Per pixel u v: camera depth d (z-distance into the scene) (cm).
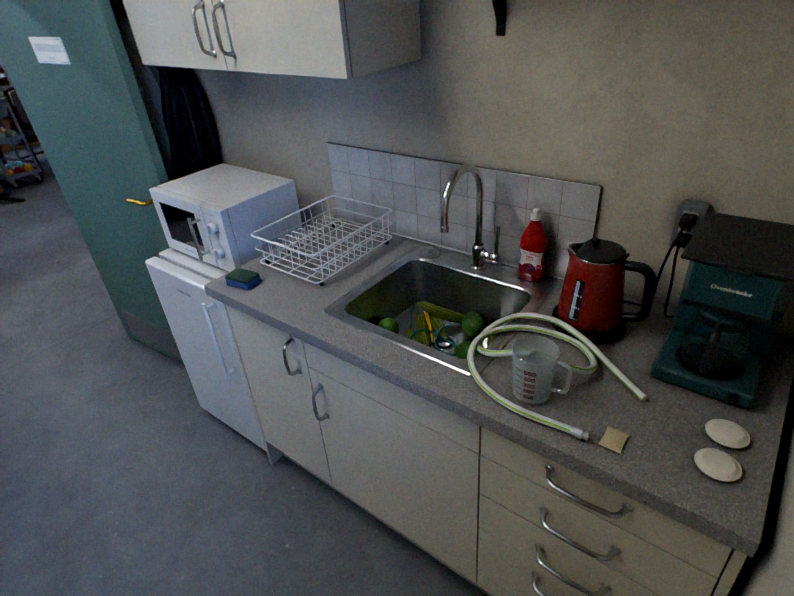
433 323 162.5
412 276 171.5
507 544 133.5
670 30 109.0
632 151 124.5
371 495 169.8
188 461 220.6
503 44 131.7
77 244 423.8
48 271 385.2
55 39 192.6
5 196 520.0
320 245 183.5
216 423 238.5
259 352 171.9
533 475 113.9
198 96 221.3
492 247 162.5
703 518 86.0
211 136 228.1
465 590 166.9
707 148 114.7
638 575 108.1
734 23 102.3
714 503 87.9
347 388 146.8
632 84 117.9
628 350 122.8
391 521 169.5
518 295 150.7
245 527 191.8
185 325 205.2
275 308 150.0
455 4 134.6
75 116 212.6
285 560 179.8
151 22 166.2
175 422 241.1
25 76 219.4
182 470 216.7
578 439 101.2
